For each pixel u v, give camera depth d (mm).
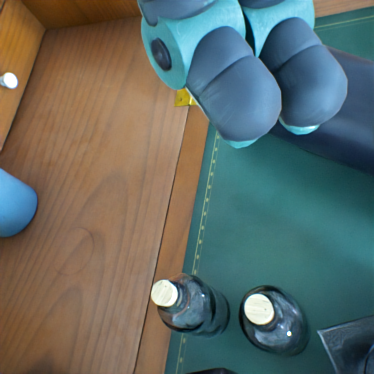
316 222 323
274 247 327
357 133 263
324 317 294
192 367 314
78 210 423
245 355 303
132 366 332
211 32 56
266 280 318
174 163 401
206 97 57
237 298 321
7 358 381
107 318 358
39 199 451
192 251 353
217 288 331
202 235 355
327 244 313
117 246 386
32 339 379
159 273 357
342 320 289
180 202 379
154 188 397
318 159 344
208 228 356
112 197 413
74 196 433
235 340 309
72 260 399
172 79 62
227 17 58
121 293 363
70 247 407
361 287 293
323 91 61
